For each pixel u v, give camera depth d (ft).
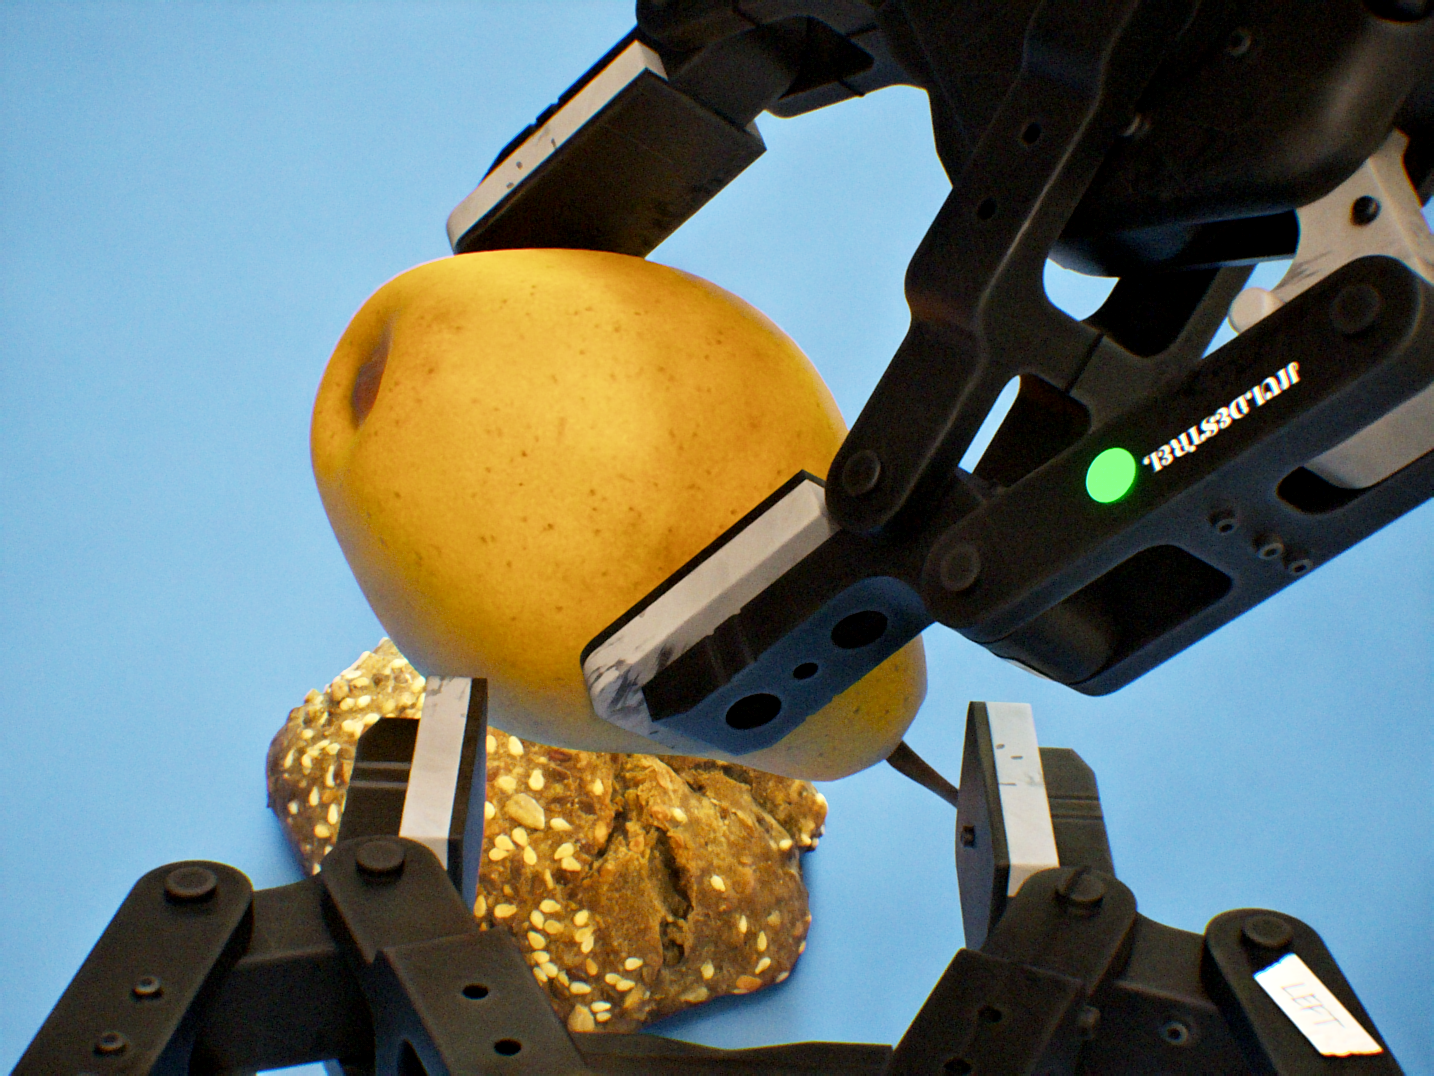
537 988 0.920
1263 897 2.201
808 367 1.184
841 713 1.209
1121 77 1.002
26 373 2.397
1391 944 2.187
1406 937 2.193
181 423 2.382
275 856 2.120
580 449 1.114
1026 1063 0.898
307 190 2.578
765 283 2.571
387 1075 0.952
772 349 1.165
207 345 2.442
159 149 2.590
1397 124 0.991
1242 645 2.362
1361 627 2.391
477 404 1.121
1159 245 1.041
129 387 2.401
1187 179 0.995
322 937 0.995
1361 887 2.218
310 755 2.073
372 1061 1.014
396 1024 0.932
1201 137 0.991
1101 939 0.988
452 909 0.984
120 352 2.425
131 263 2.494
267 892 1.016
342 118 2.645
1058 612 0.998
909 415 1.033
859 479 1.032
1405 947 2.187
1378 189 0.963
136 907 0.976
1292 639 2.373
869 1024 2.087
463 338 1.131
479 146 2.642
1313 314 0.933
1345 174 0.970
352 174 2.599
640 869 2.016
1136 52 1.001
